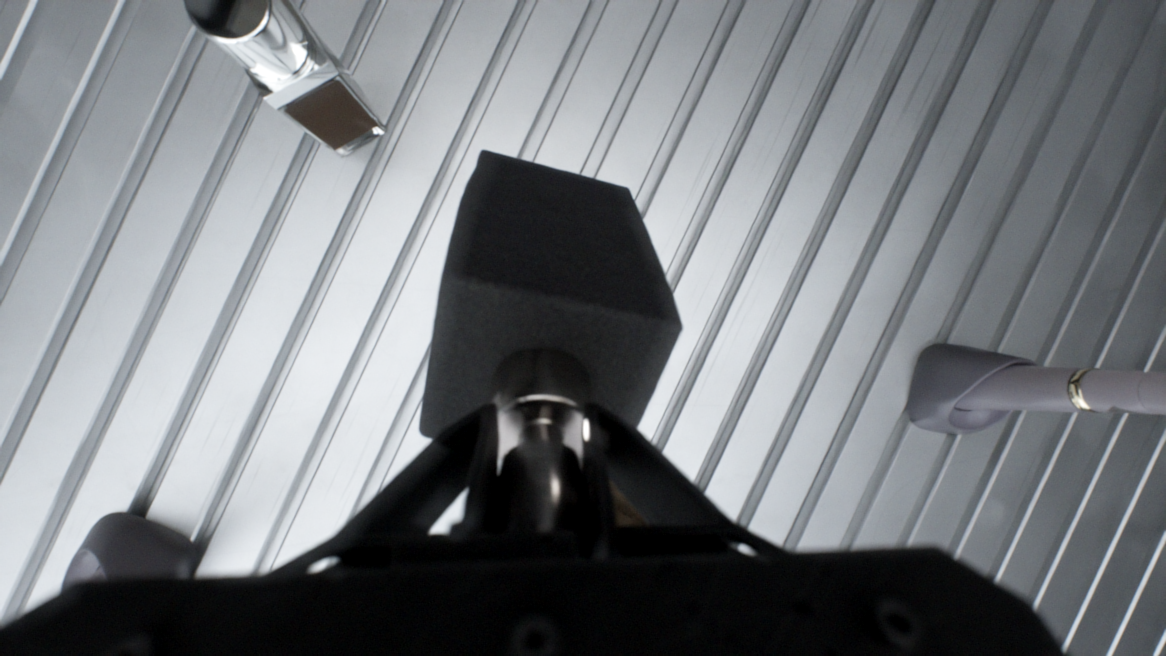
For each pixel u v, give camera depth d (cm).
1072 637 37.6
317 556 8.8
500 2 30.5
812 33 32.8
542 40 30.9
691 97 33.3
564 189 22.2
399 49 30.0
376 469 32.3
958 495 35.9
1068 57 35.0
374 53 29.8
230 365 29.9
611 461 12.5
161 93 28.7
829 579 5.7
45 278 28.5
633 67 32.8
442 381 15.7
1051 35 34.7
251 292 29.8
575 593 5.4
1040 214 35.4
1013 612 5.5
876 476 35.9
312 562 8.7
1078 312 36.2
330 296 30.3
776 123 32.9
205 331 29.6
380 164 31.4
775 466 34.3
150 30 28.4
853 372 34.4
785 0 32.5
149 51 28.5
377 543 9.0
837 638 5.2
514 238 16.6
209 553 30.3
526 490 11.4
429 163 30.5
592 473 10.5
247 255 29.7
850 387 34.5
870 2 33.4
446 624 5.1
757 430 33.9
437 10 30.1
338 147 28.5
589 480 11.1
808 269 33.7
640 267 17.5
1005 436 36.6
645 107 31.8
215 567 30.4
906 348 34.8
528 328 14.7
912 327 34.8
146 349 29.3
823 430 34.4
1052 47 34.8
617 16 31.3
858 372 34.5
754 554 5.9
